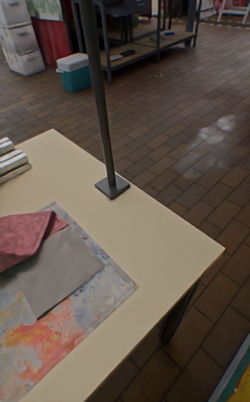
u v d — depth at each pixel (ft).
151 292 1.157
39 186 1.759
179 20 17.065
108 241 1.380
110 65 9.313
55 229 1.448
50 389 0.926
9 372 0.972
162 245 1.335
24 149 2.119
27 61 10.863
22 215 1.384
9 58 11.313
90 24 0.934
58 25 9.722
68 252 1.328
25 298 1.180
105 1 7.845
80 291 1.184
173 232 1.390
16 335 1.066
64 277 1.227
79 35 9.546
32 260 1.286
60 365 0.978
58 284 1.203
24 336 1.061
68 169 1.874
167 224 1.433
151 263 1.264
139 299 1.139
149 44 11.161
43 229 1.373
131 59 9.905
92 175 1.801
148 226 1.433
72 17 16.902
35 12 10.280
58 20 9.550
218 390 2.712
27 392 0.923
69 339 1.039
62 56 10.745
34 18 10.701
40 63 11.321
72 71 8.798
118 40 12.252
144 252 1.312
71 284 1.198
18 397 0.914
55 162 1.950
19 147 2.148
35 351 1.017
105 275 1.233
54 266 1.275
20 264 1.259
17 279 1.221
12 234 1.300
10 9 9.438
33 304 1.128
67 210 1.572
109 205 1.575
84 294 1.172
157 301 1.126
